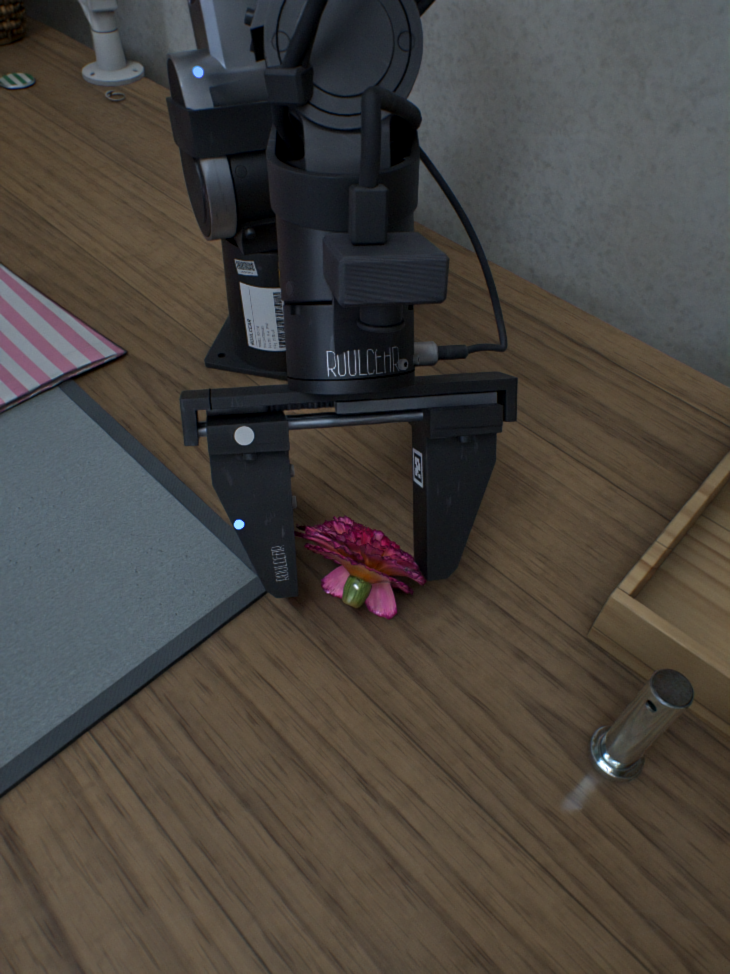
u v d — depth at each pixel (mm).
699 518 394
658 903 275
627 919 271
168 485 399
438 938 264
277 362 460
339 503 400
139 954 257
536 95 528
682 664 312
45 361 456
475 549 383
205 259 558
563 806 297
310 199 263
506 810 295
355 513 396
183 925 263
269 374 465
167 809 290
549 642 348
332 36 248
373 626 349
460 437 315
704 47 434
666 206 502
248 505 309
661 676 262
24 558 363
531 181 570
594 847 287
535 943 264
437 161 627
